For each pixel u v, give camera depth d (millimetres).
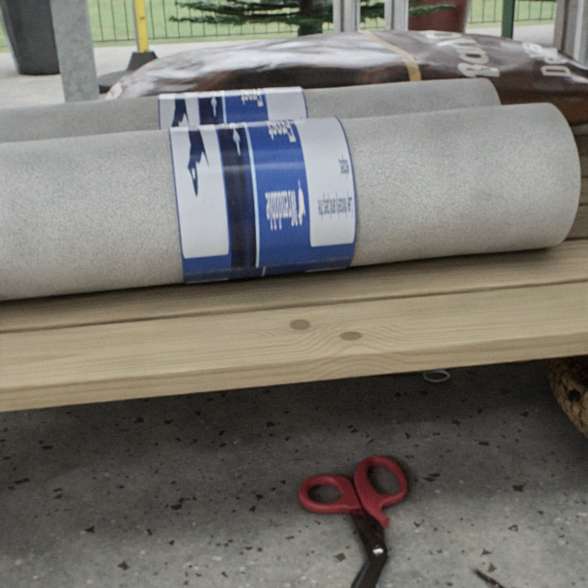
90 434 854
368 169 666
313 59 1006
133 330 639
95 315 666
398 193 670
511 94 1015
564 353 618
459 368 954
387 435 835
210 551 689
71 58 2311
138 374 577
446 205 679
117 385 577
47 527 723
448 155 679
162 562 678
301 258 685
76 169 639
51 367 589
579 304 655
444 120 697
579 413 770
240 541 698
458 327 626
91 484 777
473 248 726
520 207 692
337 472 781
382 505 726
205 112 794
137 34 2630
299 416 872
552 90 1023
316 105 807
